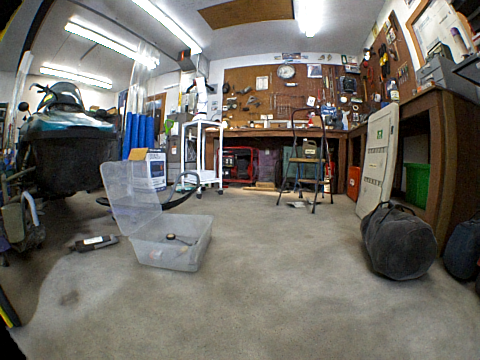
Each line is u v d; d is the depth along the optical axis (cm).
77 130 50.7
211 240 103.1
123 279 53.6
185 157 293.7
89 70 250.1
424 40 82.5
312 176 268.1
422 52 92.7
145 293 49.7
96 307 33.3
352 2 139.4
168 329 36.3
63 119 52.7
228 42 275.7
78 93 293.8
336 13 172.0
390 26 127.2
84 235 78.9
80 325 22.1
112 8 114.2
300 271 72.7
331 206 183.0
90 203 147.2
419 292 41.5
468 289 26.1
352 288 56.4
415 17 76.1
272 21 213.4
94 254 63.7
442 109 52.8
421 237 48.2
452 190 53.8
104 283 46.9
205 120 205.2
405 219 59.7
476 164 47.0
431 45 76.0
